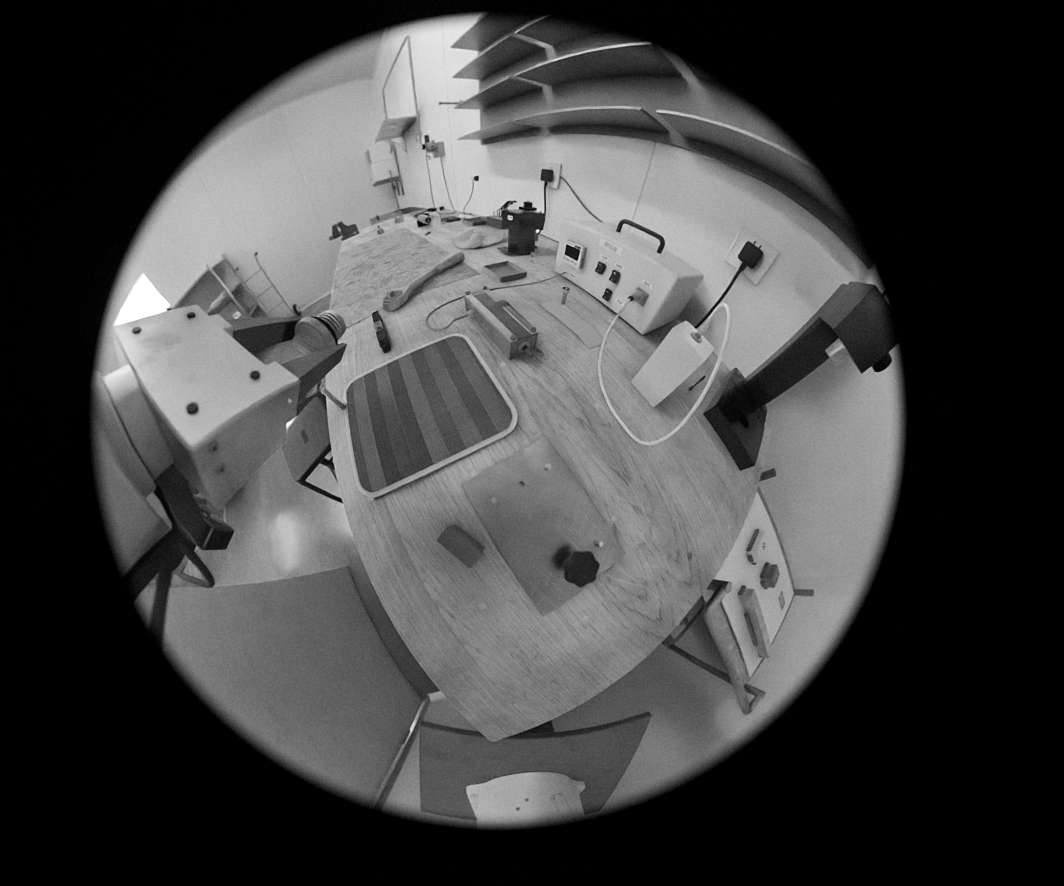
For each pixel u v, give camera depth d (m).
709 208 0.143
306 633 0.330
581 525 0.168
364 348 0.291
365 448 0.210
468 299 0.291
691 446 0.211
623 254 0.238
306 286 1.877
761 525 0.195
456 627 0.135
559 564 0.153
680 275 0.191
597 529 0.166
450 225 0.654
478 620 0.139
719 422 0.208
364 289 0.393
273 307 1.718
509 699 0.093
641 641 0.113
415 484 0.198
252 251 0.972
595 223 0.290
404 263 0.449
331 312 0.153
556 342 0.287
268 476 1.002
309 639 0.321
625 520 0.178
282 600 0.340
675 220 0.218
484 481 0.189
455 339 0.284
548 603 0.137
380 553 0.165
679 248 0.253
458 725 0.284
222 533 0.063
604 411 0.235
